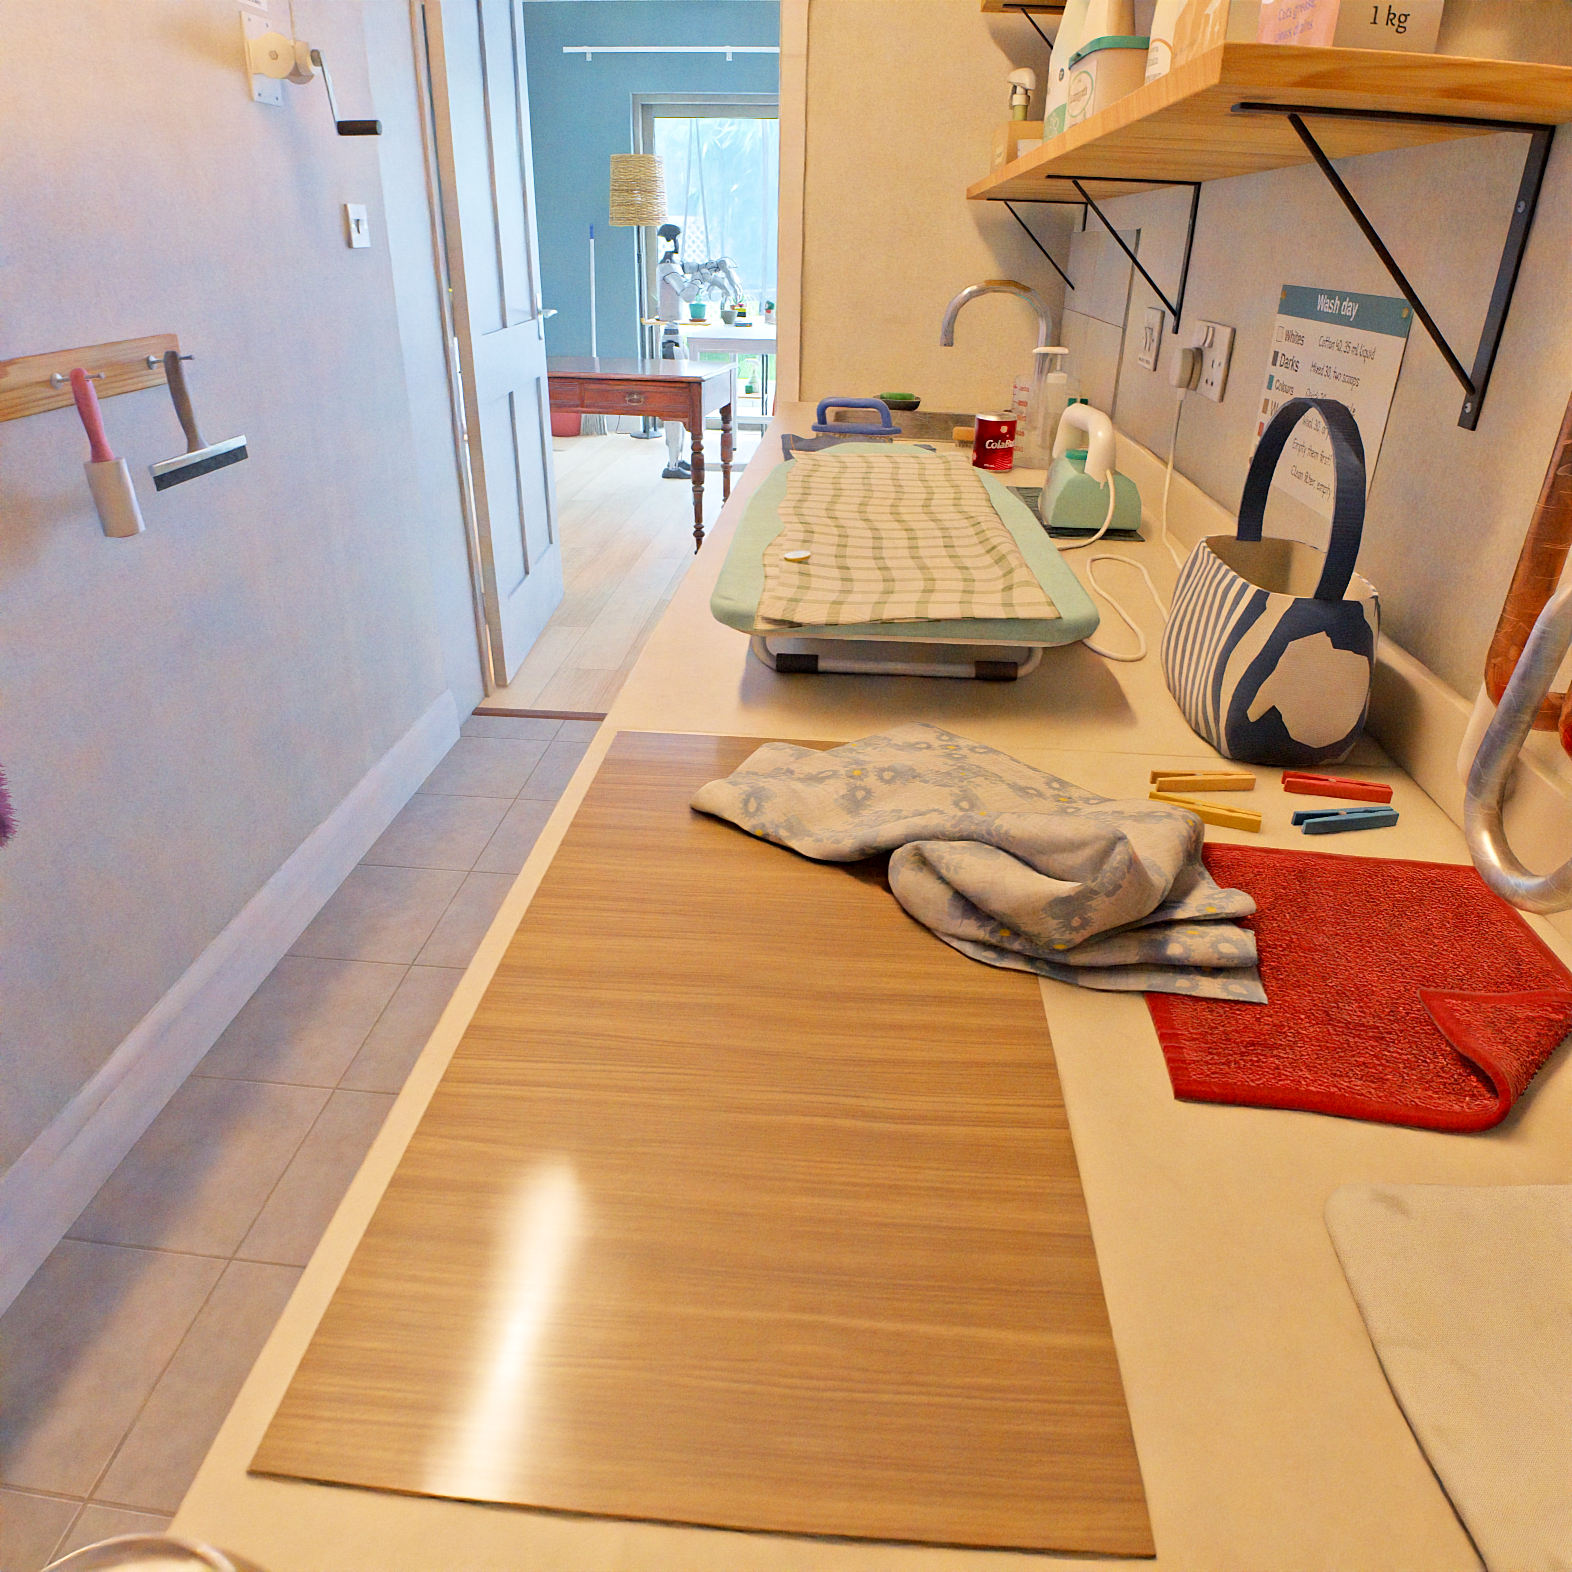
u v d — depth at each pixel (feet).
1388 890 1.977
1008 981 1.719
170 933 5.424
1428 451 2.498
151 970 5.275
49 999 4.551
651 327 22.625
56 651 4.501
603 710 9.912
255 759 6.171
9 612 4.215
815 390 7.754
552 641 11.540
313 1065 5.627
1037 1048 1.576
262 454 6.043
